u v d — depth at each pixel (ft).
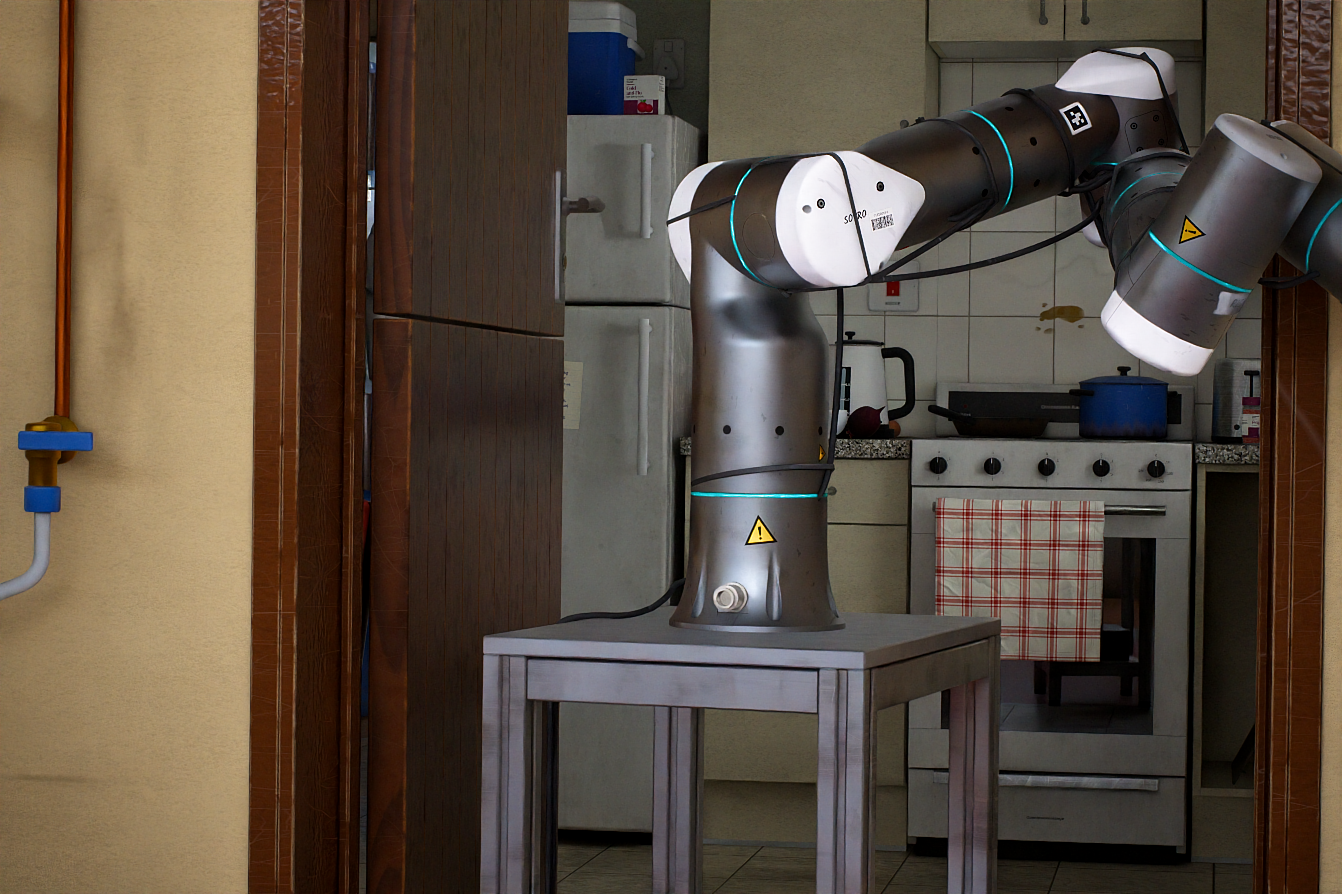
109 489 9.902
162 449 9.871
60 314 9.860
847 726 8.374
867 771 8.395
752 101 23.345
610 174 22.424
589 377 22.463
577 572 22.490
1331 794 9.255
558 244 13.234
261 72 9.791
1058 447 21.941
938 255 24.178
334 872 10.264
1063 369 24.019
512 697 8.700
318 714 10.054
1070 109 9.523
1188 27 22.786
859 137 23.209
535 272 12.786
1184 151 9.734
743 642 8.601
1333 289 8.557
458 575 11.351
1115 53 9.733
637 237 22.394
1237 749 23.777
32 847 9.957
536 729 8.769
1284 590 9.261
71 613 9.928
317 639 10.030
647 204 22.182
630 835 23.233
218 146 9.831
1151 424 23.058
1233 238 8.426
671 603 22.662
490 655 8.724
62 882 9.941
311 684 9.971
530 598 12.783
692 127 23.246
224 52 9.825
